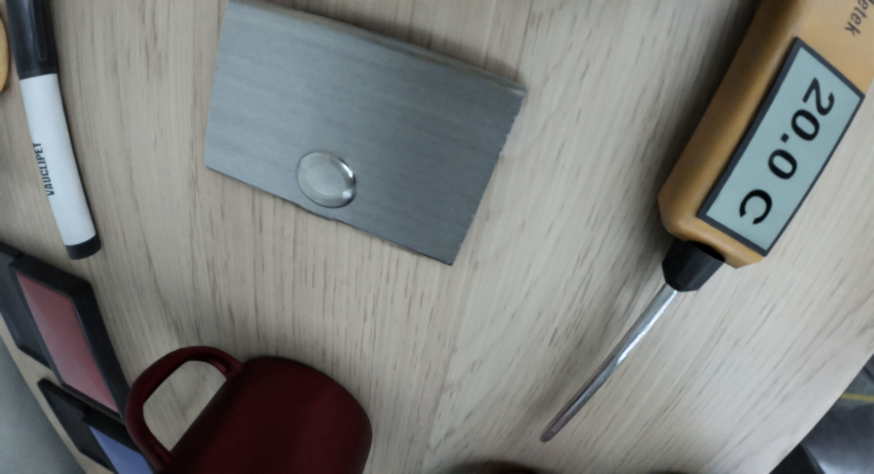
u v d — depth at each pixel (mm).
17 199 165
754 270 118
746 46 82
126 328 189
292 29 103
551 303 136
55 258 178
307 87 110
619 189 115
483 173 113
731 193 90
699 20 90
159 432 237
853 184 98
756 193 88
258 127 117
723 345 133
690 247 104
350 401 166
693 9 89
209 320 170
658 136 106
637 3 92
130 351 198
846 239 106
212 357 160
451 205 119
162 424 230
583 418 159
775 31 74
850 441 765
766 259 115
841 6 64
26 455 288
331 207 126
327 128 114
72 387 220
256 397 144
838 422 819
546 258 129
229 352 177
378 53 103
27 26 104
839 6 64
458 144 111
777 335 127
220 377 188
